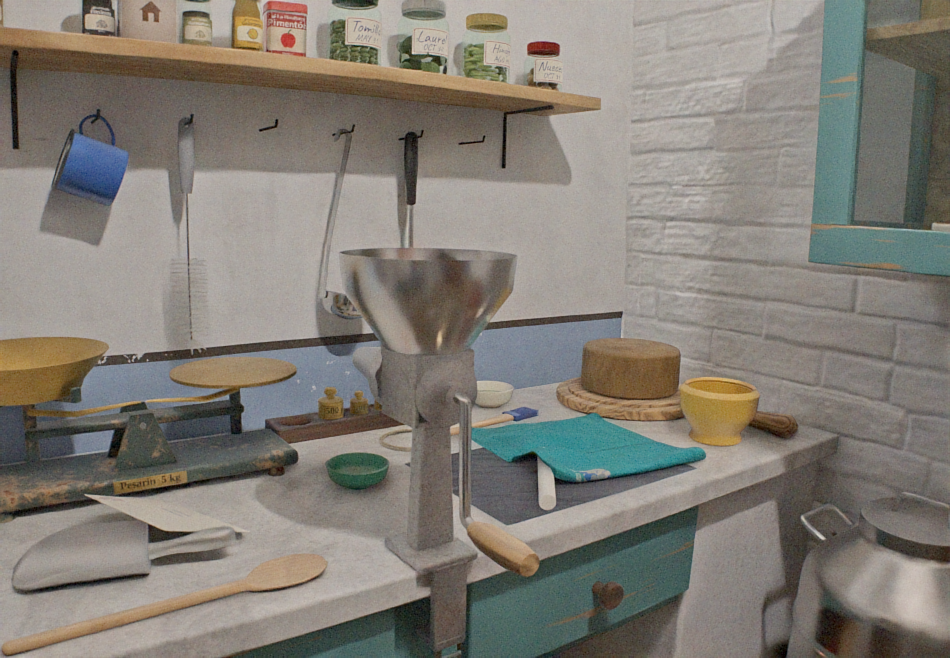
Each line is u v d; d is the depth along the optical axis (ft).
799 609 3.314
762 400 4.485
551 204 4.891
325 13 3.786
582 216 5.070
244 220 3.729
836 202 2.894
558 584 2.939
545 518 2.889
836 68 2.829
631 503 3.049
